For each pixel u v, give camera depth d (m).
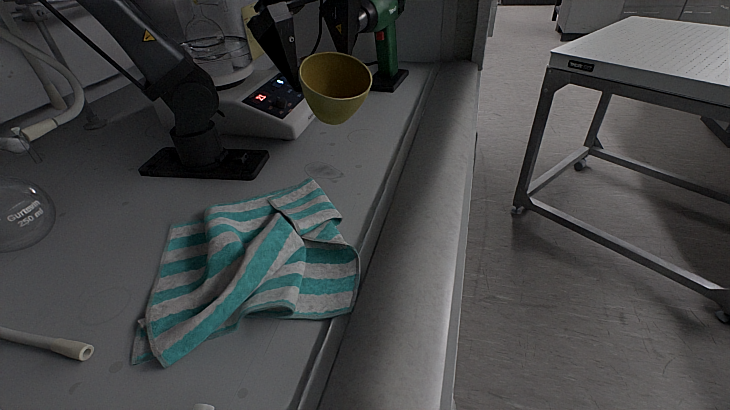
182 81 0.477
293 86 0.501
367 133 0.644
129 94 0.856
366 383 0.275
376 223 0.443
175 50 0.456
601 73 1.283
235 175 0.540
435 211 0.423
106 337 0.345
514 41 4.272
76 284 0.399
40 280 0.406
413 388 0.270
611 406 1.131
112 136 0.684
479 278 1.549
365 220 0.459
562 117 2.685
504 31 4.641
